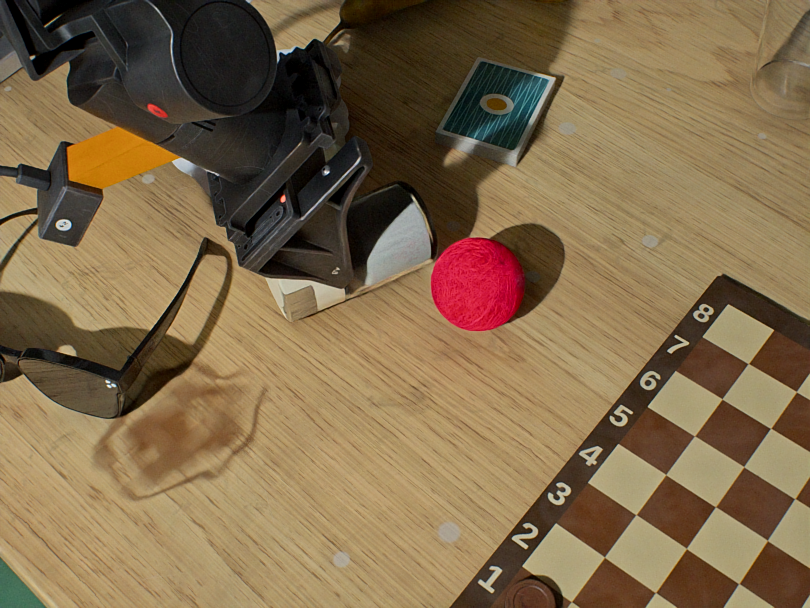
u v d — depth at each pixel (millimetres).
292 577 627
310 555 635
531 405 692
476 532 642
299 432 682
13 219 786
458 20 908
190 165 807
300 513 650
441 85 863
